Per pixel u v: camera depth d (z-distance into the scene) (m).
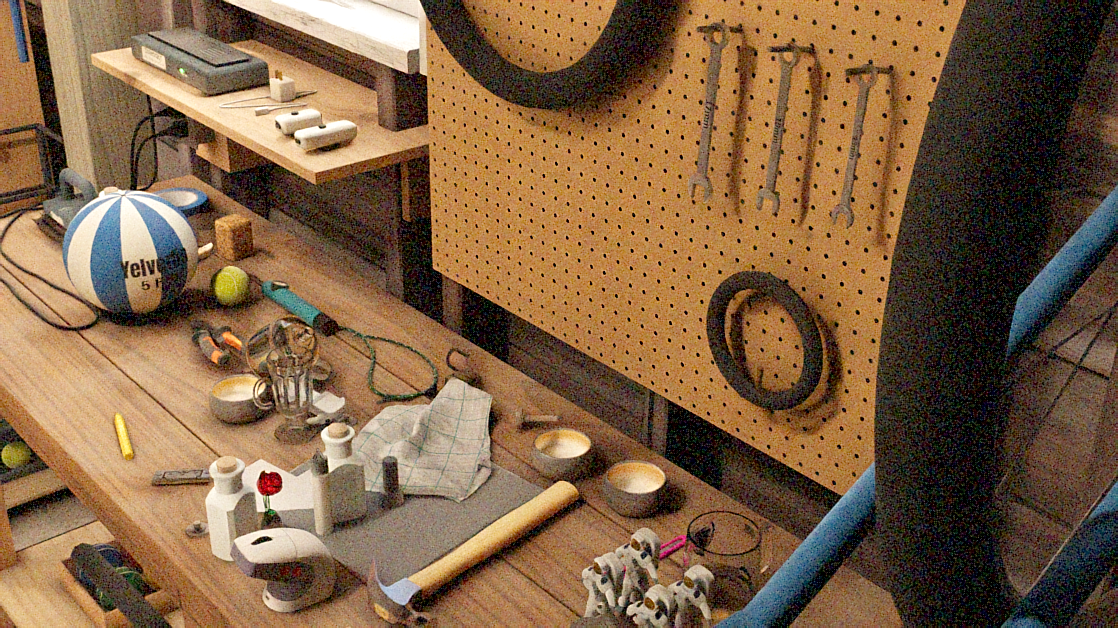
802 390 1.490
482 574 1.564
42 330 2.092
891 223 1.378
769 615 0.614
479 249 1.975
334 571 1.513
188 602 1.637
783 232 1.497
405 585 1.500
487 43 1.812
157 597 2.536
